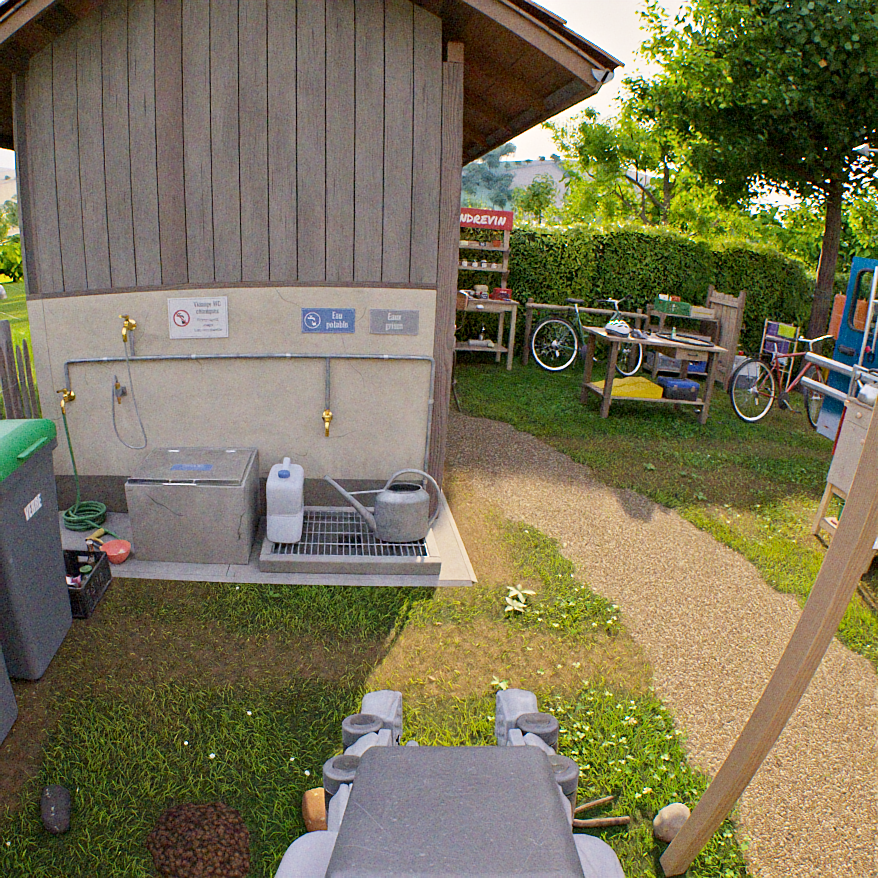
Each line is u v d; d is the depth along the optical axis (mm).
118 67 2157
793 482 3534
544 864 55
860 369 2776
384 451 2901
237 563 2630
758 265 6519
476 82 2709
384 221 2432
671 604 2265
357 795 75
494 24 1828
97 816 1388
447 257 2482
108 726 1697
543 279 6956
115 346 2730
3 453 1560
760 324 6771
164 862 1262
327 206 2417
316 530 2901
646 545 2756
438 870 57
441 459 2902
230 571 2580
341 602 2380
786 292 6492
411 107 2205
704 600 2271
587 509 3161
